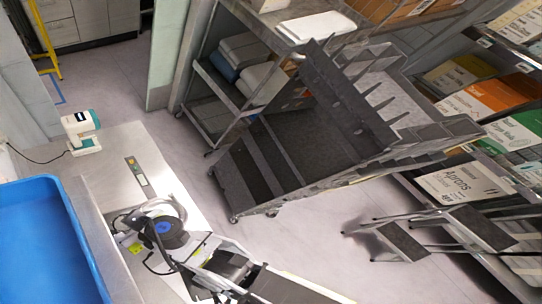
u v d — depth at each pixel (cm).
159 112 192.8
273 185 102.3
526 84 105.0
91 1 181.6
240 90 126.1
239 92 127.9
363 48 70.3
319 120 97.7
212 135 163.8
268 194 124.8
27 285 25.3
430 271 140.4
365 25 86.8
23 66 113.2
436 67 122.9
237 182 132.2
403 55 68.3
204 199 163.2
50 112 149.5
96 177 66.7
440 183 133.0
